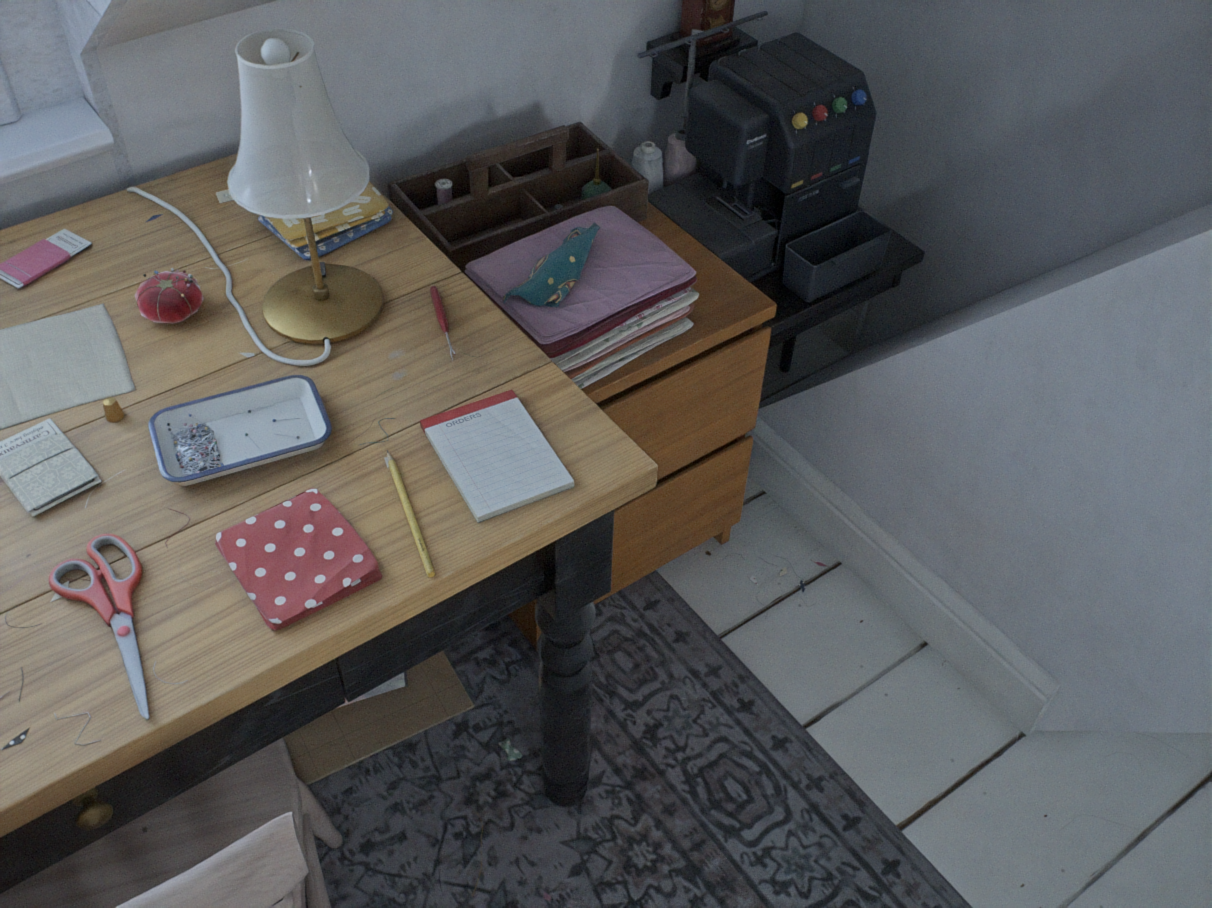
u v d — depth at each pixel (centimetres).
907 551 191.9
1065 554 163.3
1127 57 168.0
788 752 180.5
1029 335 152.1
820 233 189.1
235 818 122.9
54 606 108.2
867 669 191.7
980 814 175.1
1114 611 160.2
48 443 120.5
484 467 120.3
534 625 186.9
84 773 98.0
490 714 183.5
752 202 189.3
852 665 192.2
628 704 185.5
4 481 117.5
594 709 184.7
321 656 107.7
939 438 174.6
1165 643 155.1
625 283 153.4
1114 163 176.8
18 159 143.3
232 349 132.6
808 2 214.3
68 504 116.5
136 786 111.7
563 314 148.8
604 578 136.1
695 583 202.6
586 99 197.8
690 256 174.5
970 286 211.0
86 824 105.9
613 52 195.1
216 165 157.1
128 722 100.4
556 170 176.3
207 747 114.6
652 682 188.3
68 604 108.4
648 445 170.2
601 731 182.1
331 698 122.1
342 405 127.1
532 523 116.6
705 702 186.1
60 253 142.0
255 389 125.4
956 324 175.4
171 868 119.1
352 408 126.8
